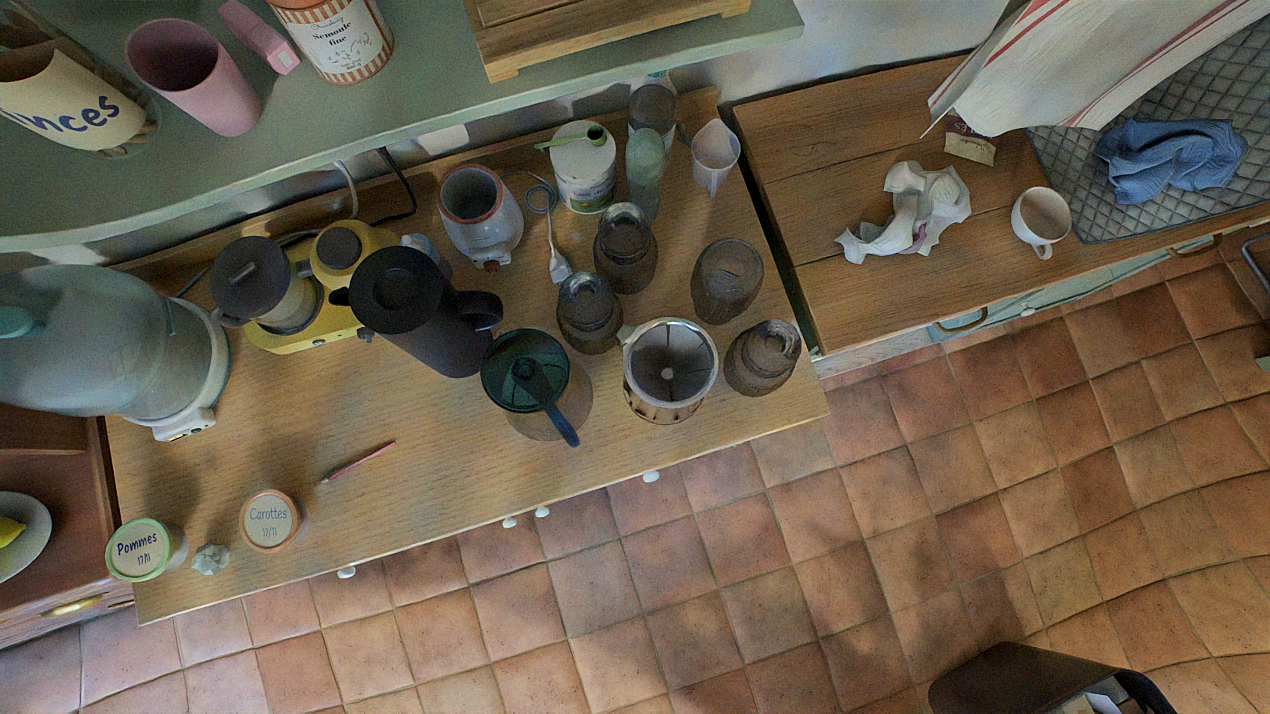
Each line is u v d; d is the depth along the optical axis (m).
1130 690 1.417
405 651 1.796
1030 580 1.871
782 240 1.115
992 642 1.835
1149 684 1.353
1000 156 1.150
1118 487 1.927
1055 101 0.752
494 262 1.021
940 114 0.707
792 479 1.910
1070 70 0.677
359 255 0.900
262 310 0.872
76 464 0.987
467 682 1.782
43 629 1.593
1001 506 1.909
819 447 1.928
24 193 0.586
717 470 1.908
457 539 1.857
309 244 1.014
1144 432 1.966
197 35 0.543
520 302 1.054
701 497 1.892
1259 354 2.021
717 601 1.840
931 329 1.860
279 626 1.792
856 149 1.143
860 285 1.096
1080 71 0.687
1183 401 1.985
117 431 0.998
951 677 1.756
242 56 0.620
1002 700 1.477
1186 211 1.135
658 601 1.836
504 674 1.788
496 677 1.791
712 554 1.864
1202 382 1.998
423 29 0.629
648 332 0.858
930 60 1.221
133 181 0.592
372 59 0.599
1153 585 1.874
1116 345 2.015
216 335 0.979
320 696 1.759
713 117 1.125
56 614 1.181
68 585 0.954
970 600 1.856
